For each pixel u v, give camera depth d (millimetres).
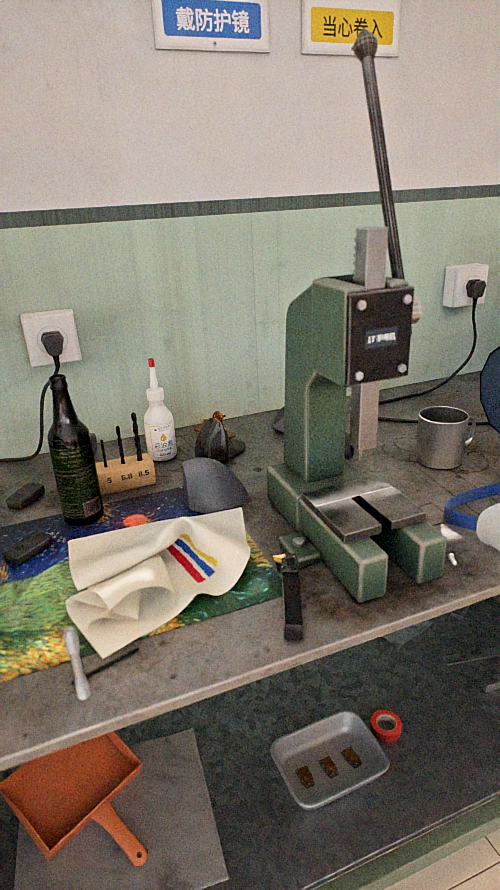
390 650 1353
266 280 1112
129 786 1072
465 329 1345
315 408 750
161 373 1103
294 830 986
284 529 797
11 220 911
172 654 592
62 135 894
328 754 1113
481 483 891
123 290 1018
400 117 1089
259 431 1120
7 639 621
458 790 1037
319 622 625
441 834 982
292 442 808
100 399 1077
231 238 1055
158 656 590
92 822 1013
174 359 1102
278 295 1133
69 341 975
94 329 1024
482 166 1196
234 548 694
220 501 841
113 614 629
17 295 956
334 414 766
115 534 799
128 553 687
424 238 1209
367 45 632
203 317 1092
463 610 1453
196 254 1042
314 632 611
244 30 929
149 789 1065
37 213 921
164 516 841
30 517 857
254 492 897
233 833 986
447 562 712
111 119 911
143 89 912
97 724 518
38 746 500
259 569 714
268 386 1203
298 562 709
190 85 934
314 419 756
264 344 1162
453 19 1056
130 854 944
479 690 1237
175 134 954
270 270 1107
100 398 1076
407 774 1069
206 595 673
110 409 1092
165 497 893
